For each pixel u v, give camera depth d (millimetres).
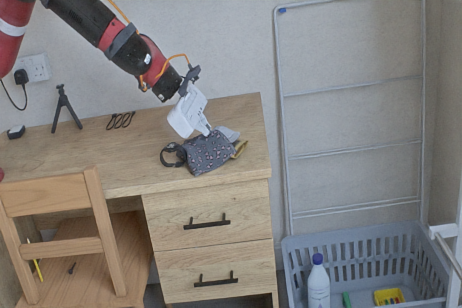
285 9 1506
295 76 1626
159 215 1214
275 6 1533
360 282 1743
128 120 1589
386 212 1837
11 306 1603
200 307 1819
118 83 1651
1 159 1467
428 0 1508
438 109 1636
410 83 1624
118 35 1005
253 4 1532
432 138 1706
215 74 1631
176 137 1393
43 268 1424
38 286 1348
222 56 1605
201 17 1553
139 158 1305
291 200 1824
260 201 1190
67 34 1585
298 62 1606
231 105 1556
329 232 1691
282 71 1620
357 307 1679
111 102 1681
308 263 1926
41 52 1609
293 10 1536
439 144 1657
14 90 1670
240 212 1205
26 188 1133
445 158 1613
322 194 1811
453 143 1532
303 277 1876
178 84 1179
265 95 1657
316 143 1725
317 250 1713
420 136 1648
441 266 1449
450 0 1442
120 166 1279
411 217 1844
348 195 1810
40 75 1607
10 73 1644
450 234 1186
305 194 1812
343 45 1578
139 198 1783
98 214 1151
